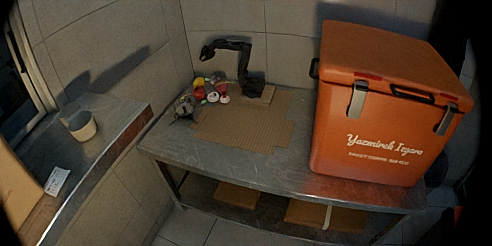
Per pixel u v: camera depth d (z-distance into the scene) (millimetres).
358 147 570
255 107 1025
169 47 1063
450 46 492
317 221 968
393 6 666
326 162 660
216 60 1212
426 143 454
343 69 449
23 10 342
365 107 482
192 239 1145
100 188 763
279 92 1098
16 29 369
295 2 854
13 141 427
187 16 1091
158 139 925
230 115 998
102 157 405
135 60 865
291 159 778
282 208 1115
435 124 405
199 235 1164
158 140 921
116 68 775
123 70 813
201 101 1088
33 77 479
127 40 795
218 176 773
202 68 1284
